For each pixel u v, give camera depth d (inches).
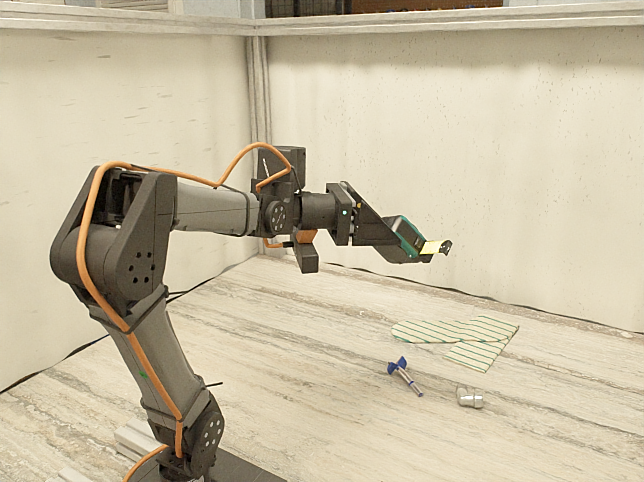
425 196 50.29
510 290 48.59
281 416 34.30
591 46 39.10
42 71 35.72
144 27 40.06
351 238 29.68
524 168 44.37
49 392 36.97
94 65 38.96
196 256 52.91
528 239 46.45
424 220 51.17
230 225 23.68
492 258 49.05
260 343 42.89
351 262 57.32
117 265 16.91
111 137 41.47
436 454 30.94
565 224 44.20
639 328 43.87
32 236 36.88
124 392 36.88
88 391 37.03
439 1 161.30
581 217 43.46
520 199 45.38
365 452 31.15
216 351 41.81
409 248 31.28
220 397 36.24
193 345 42.70
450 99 45.99
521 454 30.87
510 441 31.90
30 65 35.00
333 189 30.73
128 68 41.89
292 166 27.28
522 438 32.14
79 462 30.62
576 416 34.01
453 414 34.31
